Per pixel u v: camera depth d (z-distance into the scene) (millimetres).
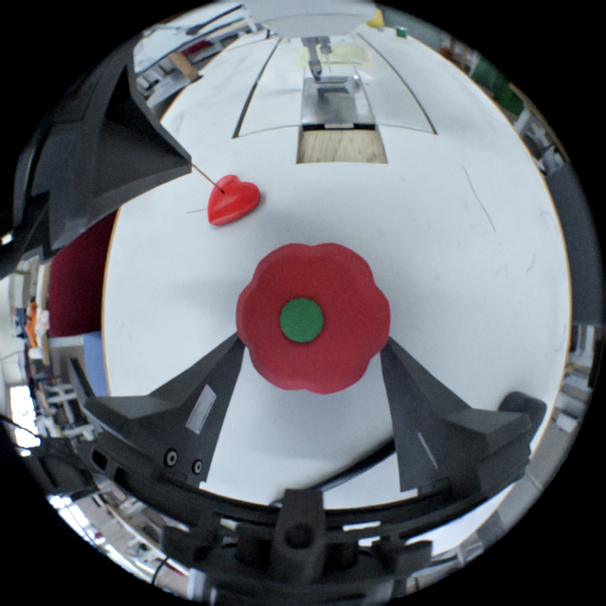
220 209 121
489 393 85
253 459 123
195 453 61
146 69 508
